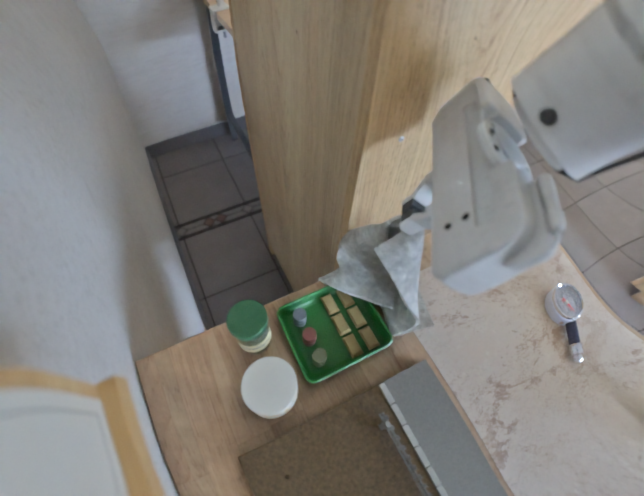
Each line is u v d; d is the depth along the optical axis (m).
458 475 0.336
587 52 0.170
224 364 0.414
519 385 0.403
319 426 0.365
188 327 0.877
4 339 0.192
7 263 0.220
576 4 0.318
